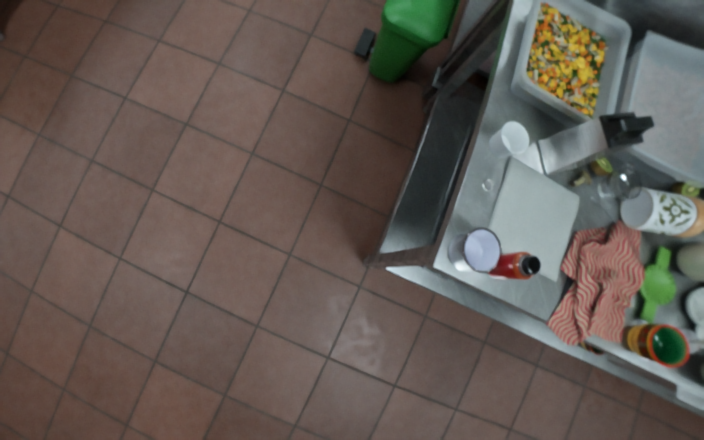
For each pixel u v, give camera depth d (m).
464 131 1.522
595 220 0.870
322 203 1.676
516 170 0.870
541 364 1.591
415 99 1.747
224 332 1.599
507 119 0.900
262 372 1.579
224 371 1.577
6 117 1.710
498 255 0.780
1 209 1.651
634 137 0.703
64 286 1.611
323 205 1.675
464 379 1.582
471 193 0.873
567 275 0.850
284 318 1.610
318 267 1.640
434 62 1.776
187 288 1.620
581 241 0.853
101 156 1.690
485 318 1.619
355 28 1.792
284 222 1.663
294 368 1.583
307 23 1.790
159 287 1.619
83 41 1.766
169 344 1.588
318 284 1.631
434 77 1.645
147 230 1.650
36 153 1.688
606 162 0.861
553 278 0.845
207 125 1.714
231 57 1.760
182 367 1.576
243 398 1.563
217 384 1.569
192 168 1.688
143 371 1.570
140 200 1.666
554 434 1.546
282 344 1.596
